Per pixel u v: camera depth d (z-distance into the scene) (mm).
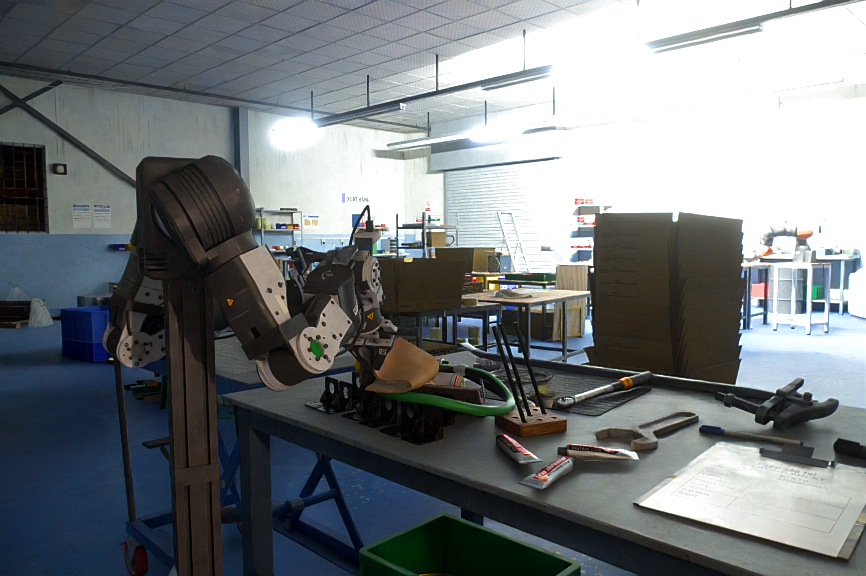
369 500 2887
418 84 11786
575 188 13448
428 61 10275
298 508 1879
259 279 793
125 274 1066
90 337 6253
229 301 798
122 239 12252
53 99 11335
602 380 1537
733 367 4264
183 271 878
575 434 1112
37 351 6957
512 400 1197
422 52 9781
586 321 9136
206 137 13301
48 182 11344
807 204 10432
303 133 14896
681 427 1147
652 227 3956
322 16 8171
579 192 13387
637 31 7599
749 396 1346
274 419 1318
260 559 1425
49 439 3816
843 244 10108
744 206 11110
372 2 7691
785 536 714
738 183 11166
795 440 1038
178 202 769
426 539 1665
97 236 11943
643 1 7732
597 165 13059
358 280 981
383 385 1135
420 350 1242
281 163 14536
